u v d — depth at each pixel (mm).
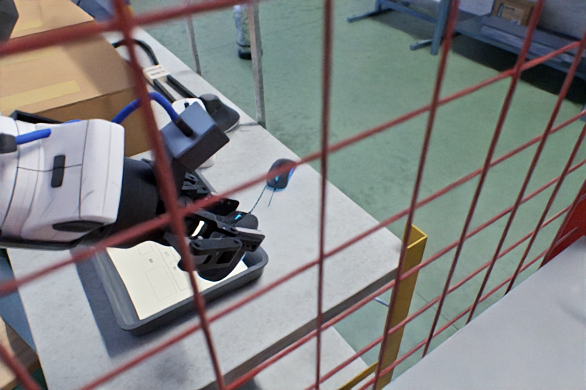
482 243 1917
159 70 1066
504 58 3310
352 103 2831
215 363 162
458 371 299
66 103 719
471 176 209
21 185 275
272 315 569
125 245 353
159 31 3778
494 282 1760
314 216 706
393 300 230
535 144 2470
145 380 506
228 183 771
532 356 307
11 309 1686
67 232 294
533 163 241
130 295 588
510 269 1808
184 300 546
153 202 347
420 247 622
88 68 815
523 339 316
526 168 2308
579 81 3025
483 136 2535
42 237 292
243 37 3210
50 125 291
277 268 627
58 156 278
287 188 759
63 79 783
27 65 827
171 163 354
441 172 2290
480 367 301
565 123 242
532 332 321
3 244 285
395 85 3007
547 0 3225
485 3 3621
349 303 602
